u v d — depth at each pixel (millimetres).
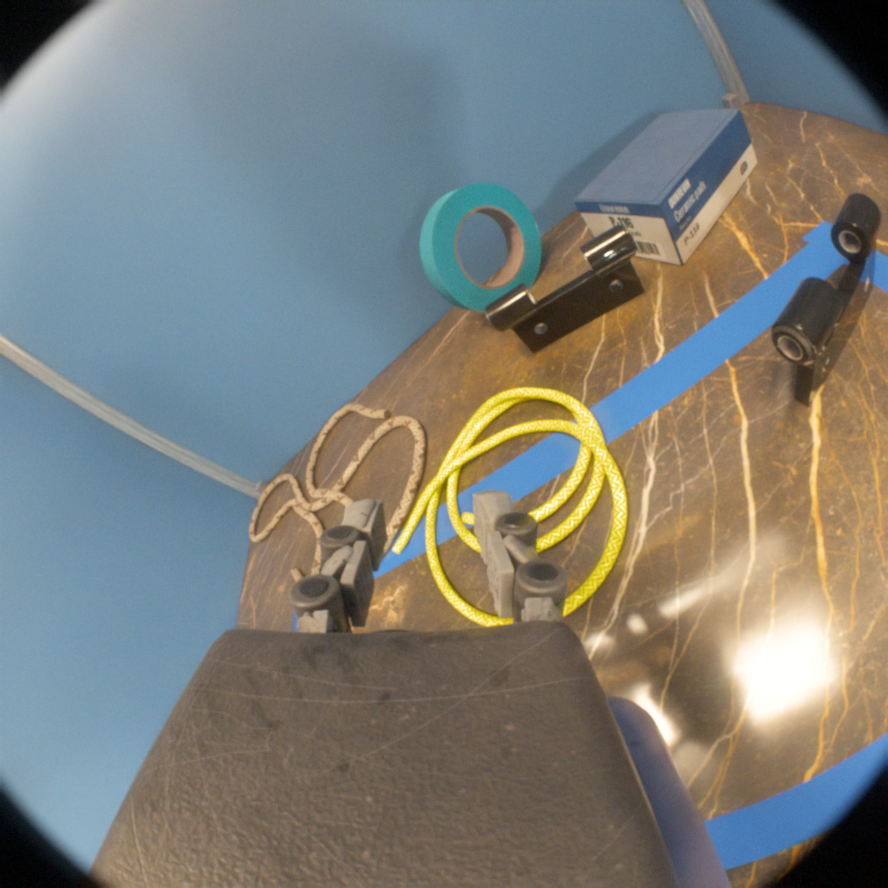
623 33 197
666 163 197
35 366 354
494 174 328
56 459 356
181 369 443
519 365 306
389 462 377
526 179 333
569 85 252
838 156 122
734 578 127
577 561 192
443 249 292
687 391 187
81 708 224
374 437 409
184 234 317
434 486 289
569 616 178
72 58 110
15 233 223
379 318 442
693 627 130
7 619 203
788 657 91
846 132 111
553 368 276
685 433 178
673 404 190
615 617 160
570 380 258
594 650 159
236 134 255
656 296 231
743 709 93
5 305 280
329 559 100
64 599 284
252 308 403
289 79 226
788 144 167
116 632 321
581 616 173
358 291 412
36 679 197
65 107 151
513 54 229
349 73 233
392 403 434
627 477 193
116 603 343
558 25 200
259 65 207
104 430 447
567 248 337
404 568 287
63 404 396
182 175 269
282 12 168
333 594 79
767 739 77
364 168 310
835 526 98
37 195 208
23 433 319
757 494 135
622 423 211
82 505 366
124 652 315
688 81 227
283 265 373
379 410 427
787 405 137
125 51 140
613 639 155
